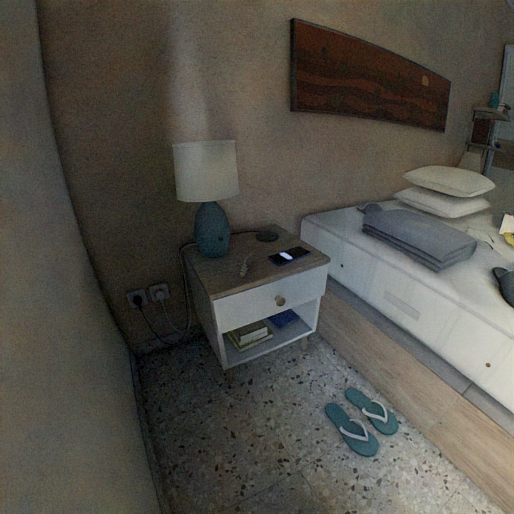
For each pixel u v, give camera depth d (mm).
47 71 508
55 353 376
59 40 481
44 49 473
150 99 703
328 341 1196
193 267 835
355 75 976
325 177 1200
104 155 715
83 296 651
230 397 950
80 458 303
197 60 707
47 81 522
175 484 633
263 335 1000
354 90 1012
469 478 552
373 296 877
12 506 135
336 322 1102
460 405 588
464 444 575
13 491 146
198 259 881
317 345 1194
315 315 1025
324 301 1150
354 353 1030
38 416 251
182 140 820
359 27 886
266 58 803
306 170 1129
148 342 1119
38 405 263
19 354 264
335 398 929
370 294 889
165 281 1038
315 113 1000
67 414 331
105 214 802
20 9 318
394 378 836
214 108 817
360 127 1160
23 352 275
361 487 612
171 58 667
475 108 1582
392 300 797
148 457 652
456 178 1032
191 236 1008
